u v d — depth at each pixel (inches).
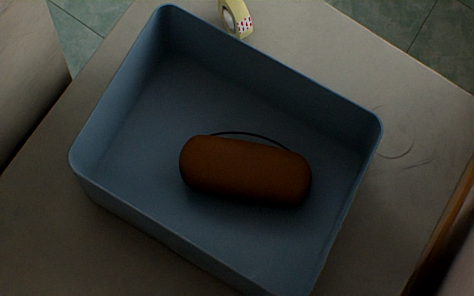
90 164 34.84
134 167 35.83
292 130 36.63
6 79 33.76
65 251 34.44
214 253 34.32
